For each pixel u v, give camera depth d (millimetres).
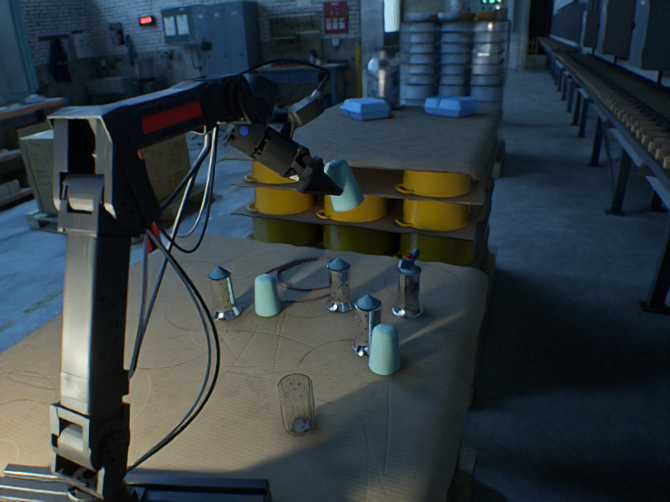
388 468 609
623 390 1728
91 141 453
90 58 8163
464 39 3921
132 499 515
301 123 701
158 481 553
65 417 452
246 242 1295
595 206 3496
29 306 2510
